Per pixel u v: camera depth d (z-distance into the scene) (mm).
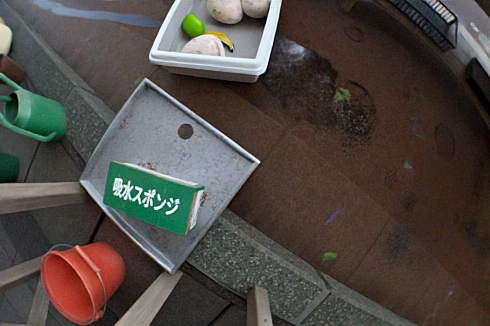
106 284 345
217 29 677
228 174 439
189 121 448
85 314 297
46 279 282
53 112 434
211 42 529
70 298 315
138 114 450
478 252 597
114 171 358
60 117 465
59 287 308
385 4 544
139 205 353
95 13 701
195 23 598
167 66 583
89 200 466
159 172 431
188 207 354
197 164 440
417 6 550
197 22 600
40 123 381
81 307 314
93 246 405
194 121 448
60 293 301
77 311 296
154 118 449
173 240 426
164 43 567
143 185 357
